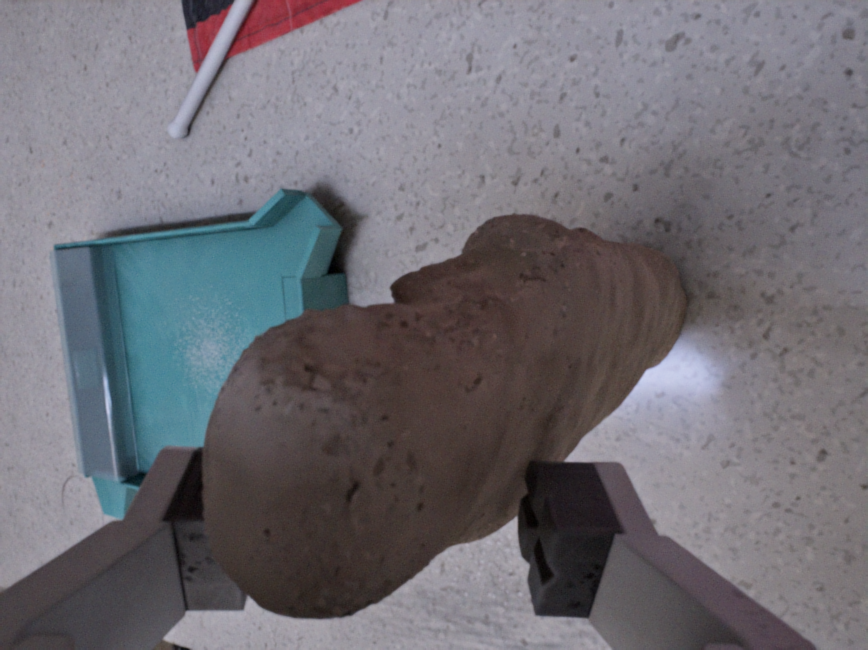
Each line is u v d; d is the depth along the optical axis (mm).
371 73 279
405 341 62
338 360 59
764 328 211
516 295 85
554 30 234
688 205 218
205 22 326
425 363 62
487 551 281
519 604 276
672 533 236
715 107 210
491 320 76
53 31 401
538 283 90
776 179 203
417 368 61
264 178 322
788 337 208
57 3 395
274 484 57
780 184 203
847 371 200
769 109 202
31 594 66
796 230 202
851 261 196
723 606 72
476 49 252
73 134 404
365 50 279
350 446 56
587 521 84
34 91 421
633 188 227
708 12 207
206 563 82
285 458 56
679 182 219
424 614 305
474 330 72
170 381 353
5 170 454
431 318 68
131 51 363
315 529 58
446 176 266
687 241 220
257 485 57
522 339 82
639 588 80
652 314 152
